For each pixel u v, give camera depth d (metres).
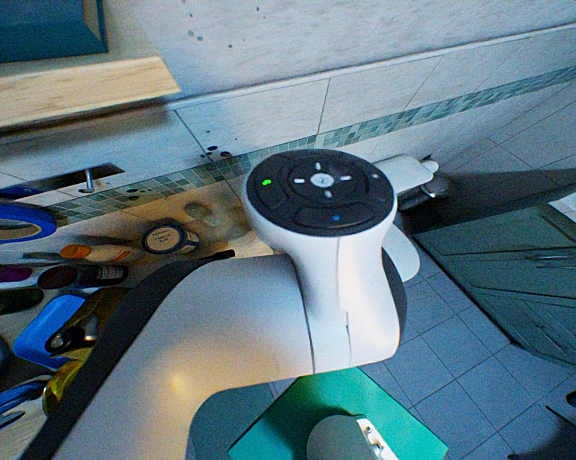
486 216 0.855
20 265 0.444
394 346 0.090
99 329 0.298
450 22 0.274
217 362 0.077
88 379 0.064
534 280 0.814
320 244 0.068
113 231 0.457
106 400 0.059
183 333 0.078
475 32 0.309
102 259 0.420
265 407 0.959
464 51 0.330
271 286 0.094
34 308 0.454
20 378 0.396
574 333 0.792
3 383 0.392
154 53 0.085
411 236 1.374
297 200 0.069
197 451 0.885
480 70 0.402
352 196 0.072
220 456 0.879
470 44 0.321
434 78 0.369
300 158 0.082
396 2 0.222
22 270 0.349
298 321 0.084
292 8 0.191
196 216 0.442
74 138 0.222
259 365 0.080
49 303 0.439
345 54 0.259
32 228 0.305
